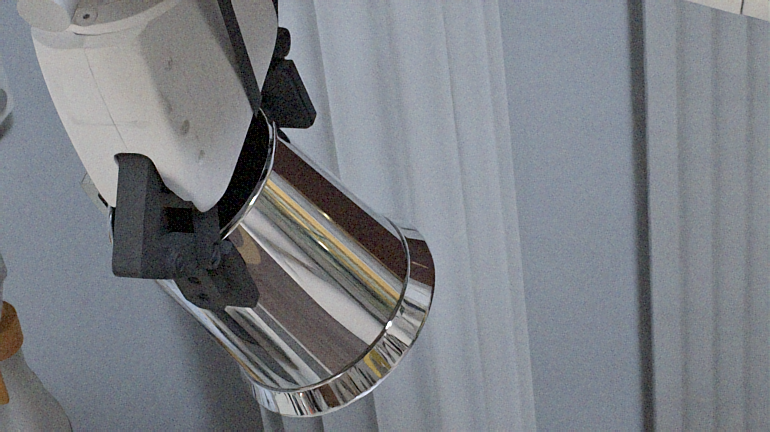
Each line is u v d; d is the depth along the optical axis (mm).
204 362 1740
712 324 1635
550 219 1663
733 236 1575
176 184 723
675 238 1577
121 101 690
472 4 1213
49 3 642
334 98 1192
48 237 1438
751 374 1674
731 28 1451
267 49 774
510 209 1362
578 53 1543
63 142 1441
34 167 1405
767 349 1649
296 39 1180
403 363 1344
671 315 1631
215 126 727
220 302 781
